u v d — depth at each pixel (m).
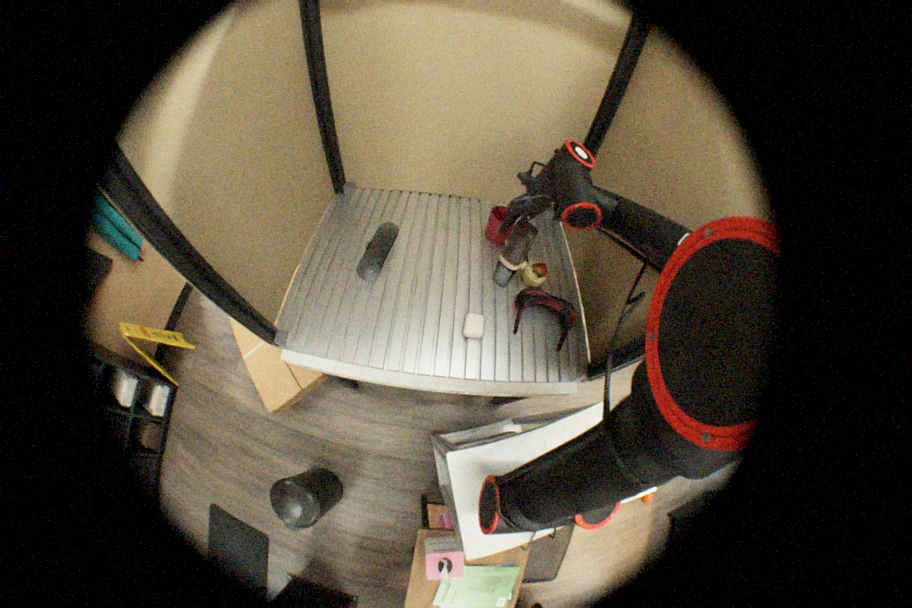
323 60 0.423
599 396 1.280
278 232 0.547
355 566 0.705
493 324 0.633
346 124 0.632
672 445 0.074
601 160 0.547
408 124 0.633
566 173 0.380
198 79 0.162
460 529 0.373
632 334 0.422
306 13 0.279
